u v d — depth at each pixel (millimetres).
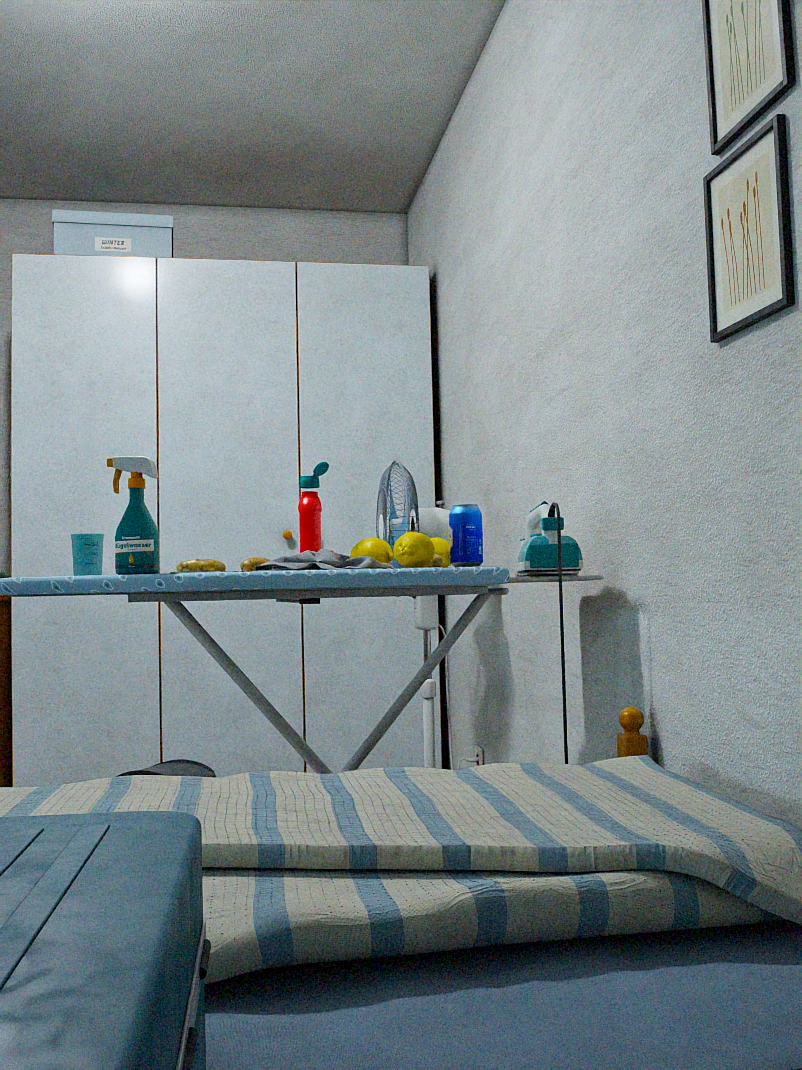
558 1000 941
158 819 787
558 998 946
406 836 1181
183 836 729
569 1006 927
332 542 3526
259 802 1387
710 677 1623
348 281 3592
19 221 3984
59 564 3362
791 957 1032
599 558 2106
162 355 3462
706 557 1632
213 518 3460
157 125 3400
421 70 3085
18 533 3344
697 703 1670
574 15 2195
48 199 4002
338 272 3588
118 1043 387
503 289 2801
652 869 1099
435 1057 832
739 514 1524
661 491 1799
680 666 1732
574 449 2248
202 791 1483
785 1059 800
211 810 1350
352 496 3548
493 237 2896
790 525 1384
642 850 1092
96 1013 416
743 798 1521
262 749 3441
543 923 1030
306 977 1011
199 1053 711
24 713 3313
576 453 2235
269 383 3521
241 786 1521
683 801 1332
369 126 3452
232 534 3468
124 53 2938
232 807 1366
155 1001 450
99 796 1455
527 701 2631
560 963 1018
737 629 1534
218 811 1343
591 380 2136
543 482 2473
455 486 3428
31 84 3097
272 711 1938
